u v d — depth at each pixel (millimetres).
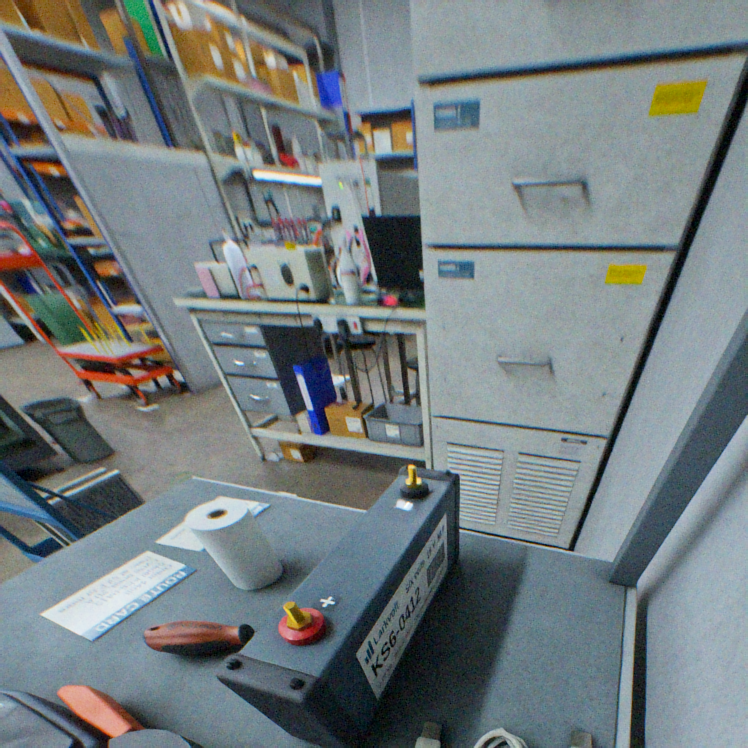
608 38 579
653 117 621
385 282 1524
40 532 1717
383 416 1950
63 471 2141
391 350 4090
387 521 196
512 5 584
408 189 1782
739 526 183
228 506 240
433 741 182
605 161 673
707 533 219
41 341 4545
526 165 708
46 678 219
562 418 1054
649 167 662
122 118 2351
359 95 4618
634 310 820
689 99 597
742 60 557
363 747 189
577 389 983
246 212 3042
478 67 640
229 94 2624
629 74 597
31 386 3277
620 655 228
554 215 747
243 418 1997
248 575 258
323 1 4063
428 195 786
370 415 1829
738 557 174
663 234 719
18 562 1566
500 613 253
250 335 1612
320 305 1404
